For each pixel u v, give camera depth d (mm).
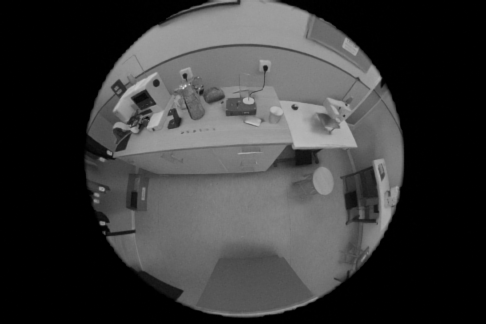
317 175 924
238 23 293
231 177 1393
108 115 580
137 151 554
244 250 1026
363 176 982
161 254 884
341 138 763
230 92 748
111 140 779
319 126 804
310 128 789
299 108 881
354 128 1280
